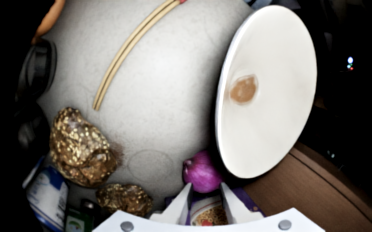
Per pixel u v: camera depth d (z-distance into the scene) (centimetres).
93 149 7.7
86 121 7.6
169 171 16.7
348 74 49.2
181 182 19.2
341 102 61.8
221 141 6.9
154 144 13.7
